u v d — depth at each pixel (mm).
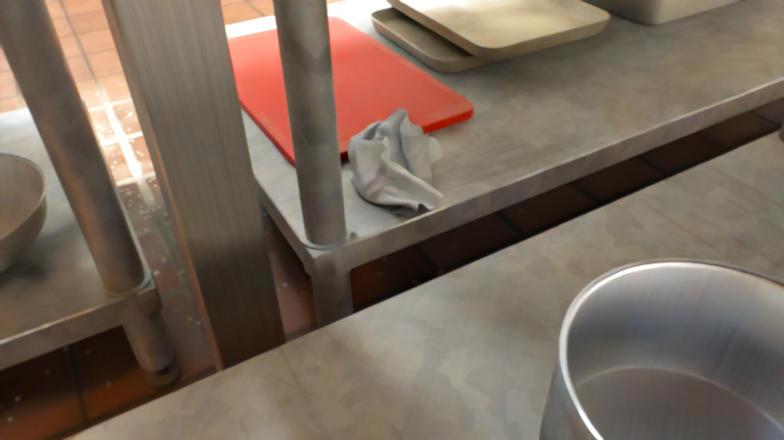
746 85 825
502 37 901
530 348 439
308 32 448
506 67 884
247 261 473
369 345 444
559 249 523
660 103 789
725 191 585
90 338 780
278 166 689
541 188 691
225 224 443
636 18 1004
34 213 617
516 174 667
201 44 364
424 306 473
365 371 425
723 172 610
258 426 393
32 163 691
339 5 1106
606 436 378
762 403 388
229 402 407
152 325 659
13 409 699
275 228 950
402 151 642
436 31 913
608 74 860
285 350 441
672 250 519
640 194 583
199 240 439
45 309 602
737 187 589
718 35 963
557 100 801
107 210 561
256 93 804
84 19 1699
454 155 700
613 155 729
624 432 380
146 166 1098
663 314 388
